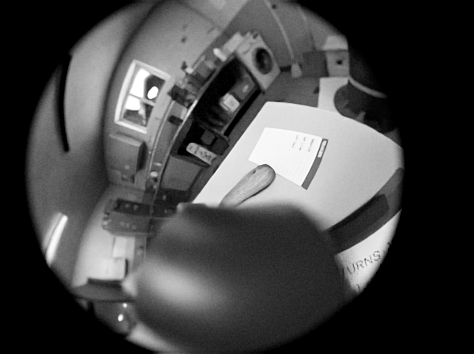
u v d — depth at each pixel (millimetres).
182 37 431
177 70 835
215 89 1244
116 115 887
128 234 1032
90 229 603
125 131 1132
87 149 623
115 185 1652
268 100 954
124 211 1185
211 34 468
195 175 1792
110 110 760
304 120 112
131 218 1140
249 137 231
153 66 650
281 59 538
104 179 1318
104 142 1005
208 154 1615
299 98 576
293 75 570
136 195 1962
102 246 607
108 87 500
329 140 74
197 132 1745
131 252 939
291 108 137
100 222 855
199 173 1879
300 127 120
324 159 81
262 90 979
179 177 1680
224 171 280
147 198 2151
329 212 60
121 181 1720
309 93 466
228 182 252
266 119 194
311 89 436
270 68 699
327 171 75
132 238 1161
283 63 583
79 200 513
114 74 429
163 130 1460
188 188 2087
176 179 1688
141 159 1638
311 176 93
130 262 781
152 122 1277
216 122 1368
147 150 1577
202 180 1852
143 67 644
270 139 171
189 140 1805
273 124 174
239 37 405
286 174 130
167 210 1902
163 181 1549
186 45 556
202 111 1479
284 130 146
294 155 123
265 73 793
